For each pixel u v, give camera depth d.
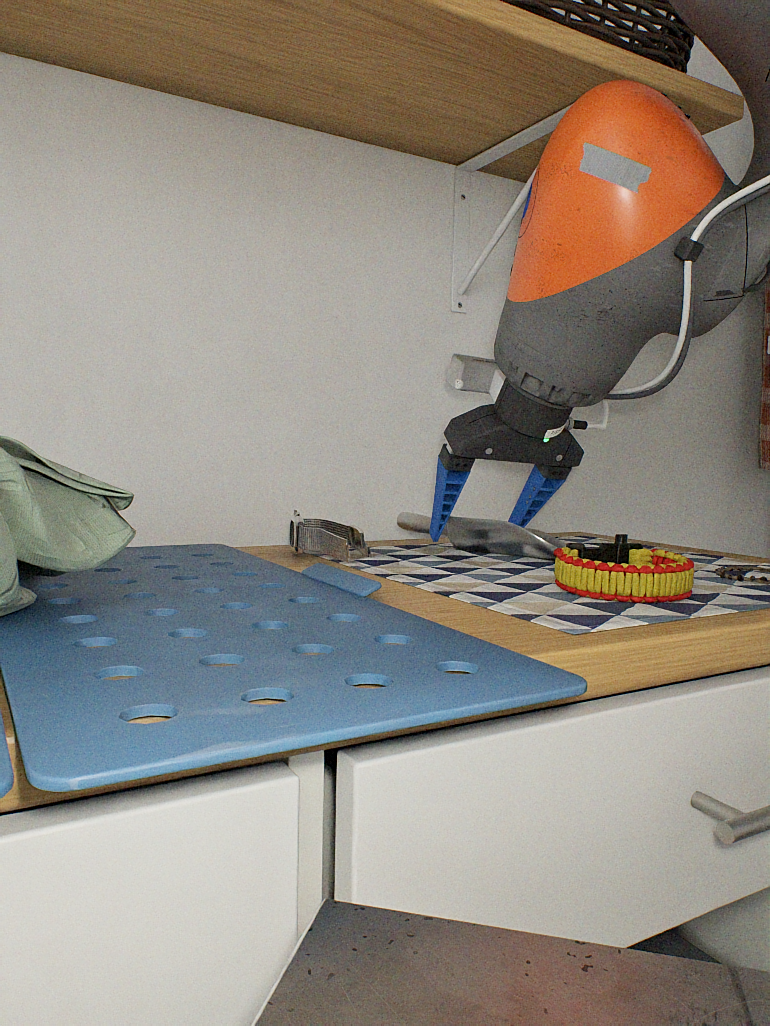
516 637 0.373
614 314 0.503
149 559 0.576
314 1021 0.163
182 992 0.262
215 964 0.267
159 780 0.261
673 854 0.386
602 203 0.465
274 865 0.275
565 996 0.173
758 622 0.423
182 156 0.668
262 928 0.275
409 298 0.793
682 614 0.432
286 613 0.398
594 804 0.355
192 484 0.695
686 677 0.394
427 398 0.813
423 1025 0.163
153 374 0.670
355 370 0.768
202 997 0.265
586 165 0.461
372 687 0.300
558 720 0.342
